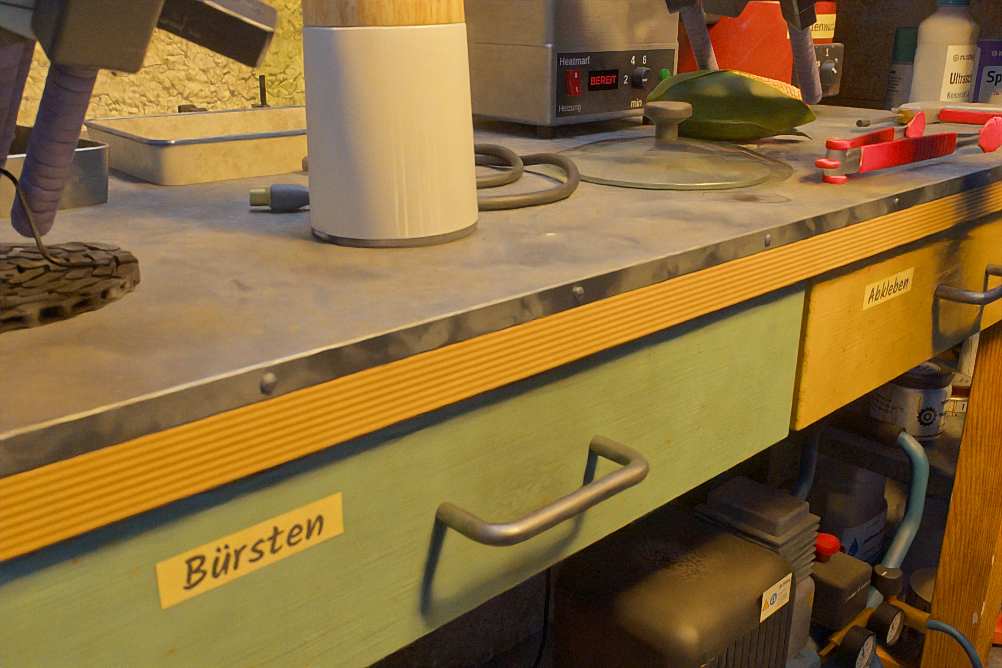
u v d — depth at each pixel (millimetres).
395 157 454
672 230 512
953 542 1112
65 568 301
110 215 538
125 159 664
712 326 531
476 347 388
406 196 461
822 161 639
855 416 1155
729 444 576
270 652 367
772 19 999
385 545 396
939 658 1158
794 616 990
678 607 839
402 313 371
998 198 756
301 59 1040
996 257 820
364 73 442
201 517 331
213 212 548
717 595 857
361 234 467
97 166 558
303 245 474
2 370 310
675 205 577
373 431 377
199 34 352
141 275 420
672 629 819
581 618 886
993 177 734
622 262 447
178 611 334
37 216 396
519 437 439
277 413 328
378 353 351
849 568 1065
